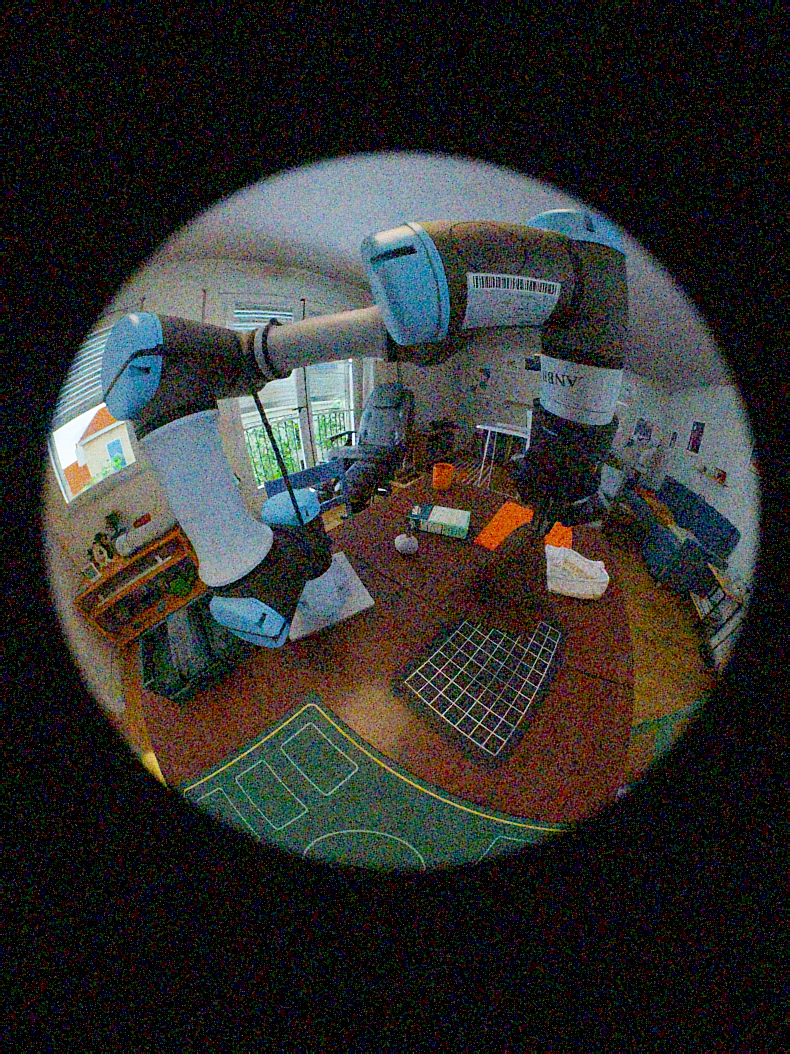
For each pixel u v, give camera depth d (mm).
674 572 718
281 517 228
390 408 1709
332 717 178
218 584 117
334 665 252
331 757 127
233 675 194
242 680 193
